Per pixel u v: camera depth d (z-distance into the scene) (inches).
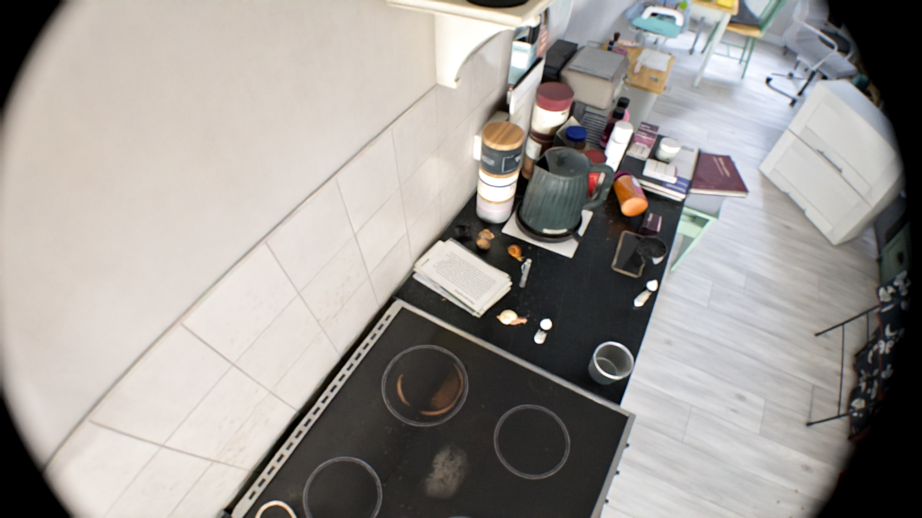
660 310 78.64
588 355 36.66
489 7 19.77
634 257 42.14
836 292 79.71
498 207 44.26
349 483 29.91
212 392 22.84
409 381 34.90
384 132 27.42
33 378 12.97
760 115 120.94
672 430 64.46
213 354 21.69
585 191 40.37
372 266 34.52
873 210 77.44
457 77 30.58
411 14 24.55
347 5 19.66
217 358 22.12
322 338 32.19
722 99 126.13
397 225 35.36
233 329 22.38
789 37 117.82
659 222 44.39
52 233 12.16
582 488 29.36
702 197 67.72
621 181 47.03
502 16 19.38
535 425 32.44
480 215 46.64
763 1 143.27
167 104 14.09
